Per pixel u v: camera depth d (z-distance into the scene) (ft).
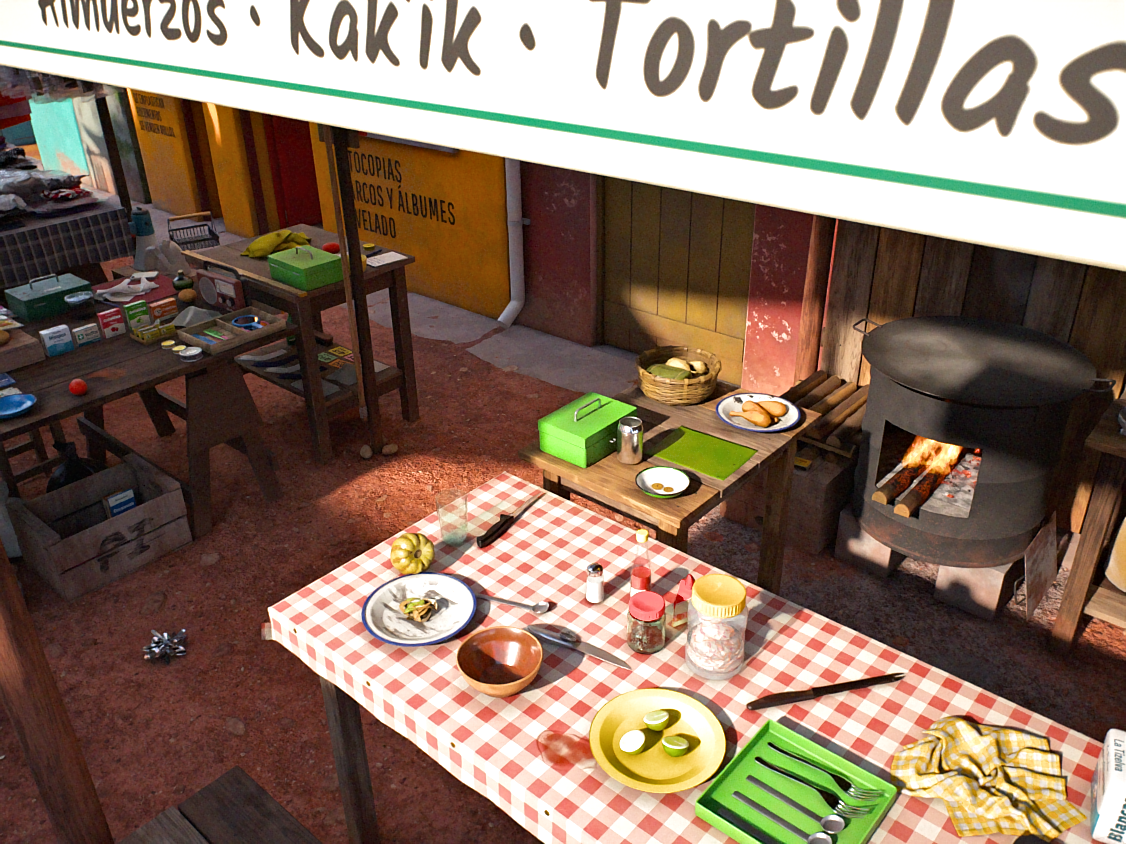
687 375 8.866
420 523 7.324
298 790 8.116
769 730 5.376
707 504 7.564
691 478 7.833
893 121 0.995
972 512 9.313
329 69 1.579
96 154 26.023
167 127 22.849
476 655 5.843
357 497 12.200
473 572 6.763
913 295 11.208
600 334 16.196
